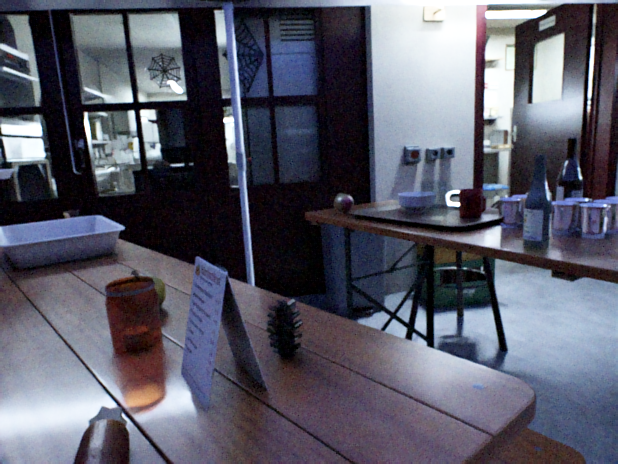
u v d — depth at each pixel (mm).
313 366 580
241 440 441
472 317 2670
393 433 438
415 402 488
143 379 572
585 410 1722
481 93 3012
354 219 1677
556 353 2179
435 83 2956
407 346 622
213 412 491
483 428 438
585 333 2375
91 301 894
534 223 1089
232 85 2510
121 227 1315
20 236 1484
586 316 2590
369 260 2763
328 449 421
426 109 2979
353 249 2732
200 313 536
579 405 1756
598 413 1700
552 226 1253
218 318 486
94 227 1592
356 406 487
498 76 6815
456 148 3061
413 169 3042
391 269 1856
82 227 1587
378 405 486
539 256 1037
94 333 730
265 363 596
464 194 1546
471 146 3074
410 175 3047
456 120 3024
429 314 2033
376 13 2817
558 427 1633
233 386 542
